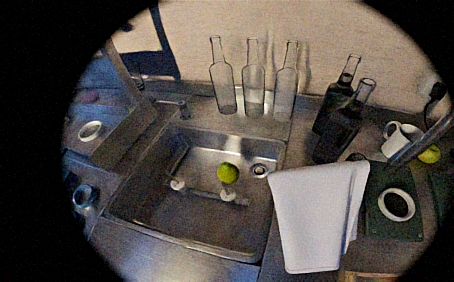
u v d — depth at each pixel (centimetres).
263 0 36.4
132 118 47.6
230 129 54.5
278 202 22.9
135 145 50.2
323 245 26.0
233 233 45.3
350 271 28.5
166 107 61.7
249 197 51.9
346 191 21.7
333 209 22.9
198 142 61.1
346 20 36.4
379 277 28.4
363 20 35.1
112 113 51.7
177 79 63.6
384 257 31.5
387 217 35.6
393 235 33.1
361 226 35.9
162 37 49.2
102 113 53.0
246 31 44.2
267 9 38.2
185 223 46.7
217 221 47.3
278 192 22.3
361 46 40.9
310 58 47.2
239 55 50.9
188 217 47.8
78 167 44.7
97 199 38.8
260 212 49.0
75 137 46.2
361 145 50.7
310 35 41.8
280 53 47.9
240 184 54.6
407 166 44.3
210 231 45.5
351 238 29.8
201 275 30.0
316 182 21.9
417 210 36.3
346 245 29.2
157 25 45.6
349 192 22.0
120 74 39.7
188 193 52.5
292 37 43.2
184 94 66.9
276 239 34.6
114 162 44.4
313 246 26.4
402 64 41.4
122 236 33.7
